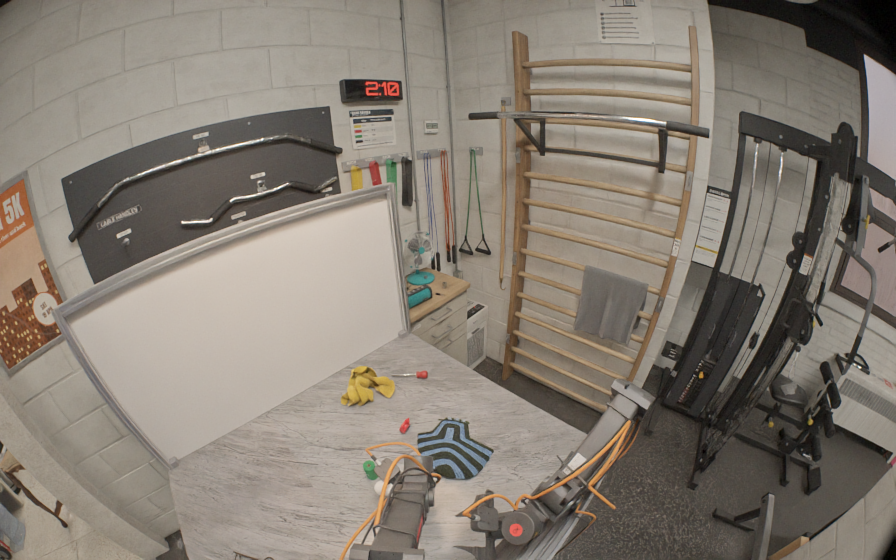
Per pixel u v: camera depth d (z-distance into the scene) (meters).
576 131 1.307
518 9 1.143
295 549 0.572
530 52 1.247
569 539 1.155
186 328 0.721
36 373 0.497
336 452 0.860
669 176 1.065
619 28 0.877
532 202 1.548
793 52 0.481
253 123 0.980
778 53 0.580
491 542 0.477
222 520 0.607
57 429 0.569
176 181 0.842
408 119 1.536
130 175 0.684
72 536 0.655
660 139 0.793
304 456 0.842
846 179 0.306
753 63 0.769
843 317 0.847
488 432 0.903
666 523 1.057
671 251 1.086
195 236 0.967
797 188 0.886
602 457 0.444
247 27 0.781
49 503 0.733
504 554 0.533
